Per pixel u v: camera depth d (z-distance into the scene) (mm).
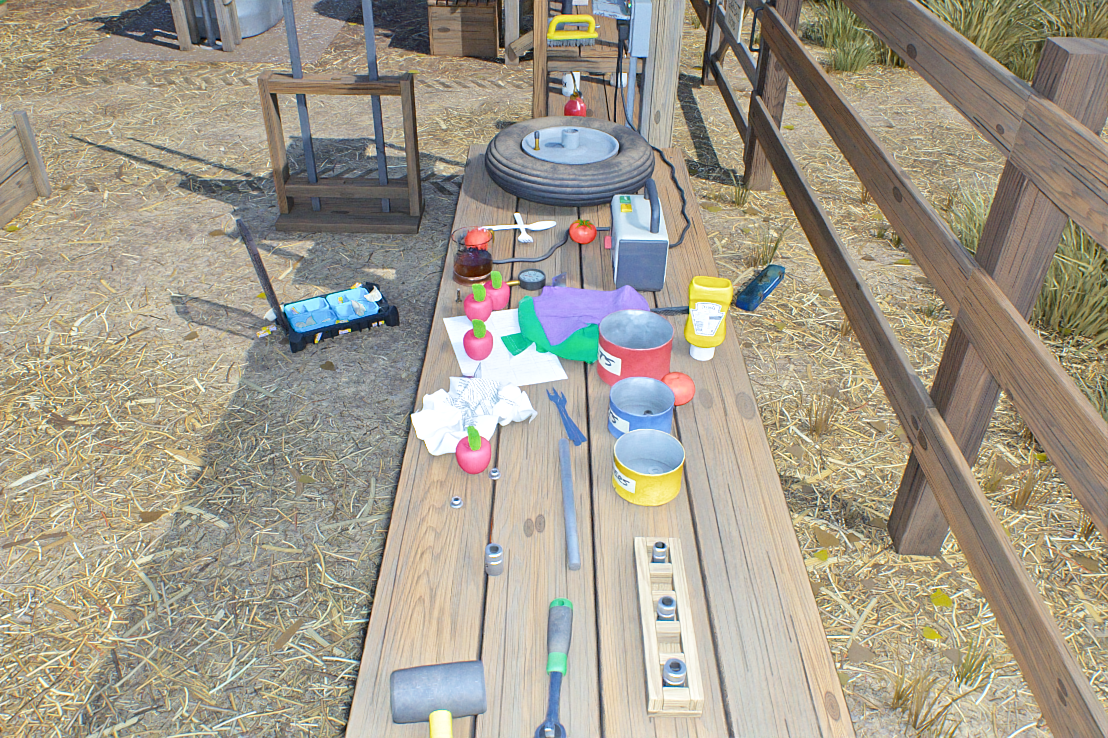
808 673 1040
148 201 4009
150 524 2393
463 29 5787
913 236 2229
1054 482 2598
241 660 2050
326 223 3776
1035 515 2485
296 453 2638
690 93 5363
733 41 4660
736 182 4304
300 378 2942
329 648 2077
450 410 1401
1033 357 1670
